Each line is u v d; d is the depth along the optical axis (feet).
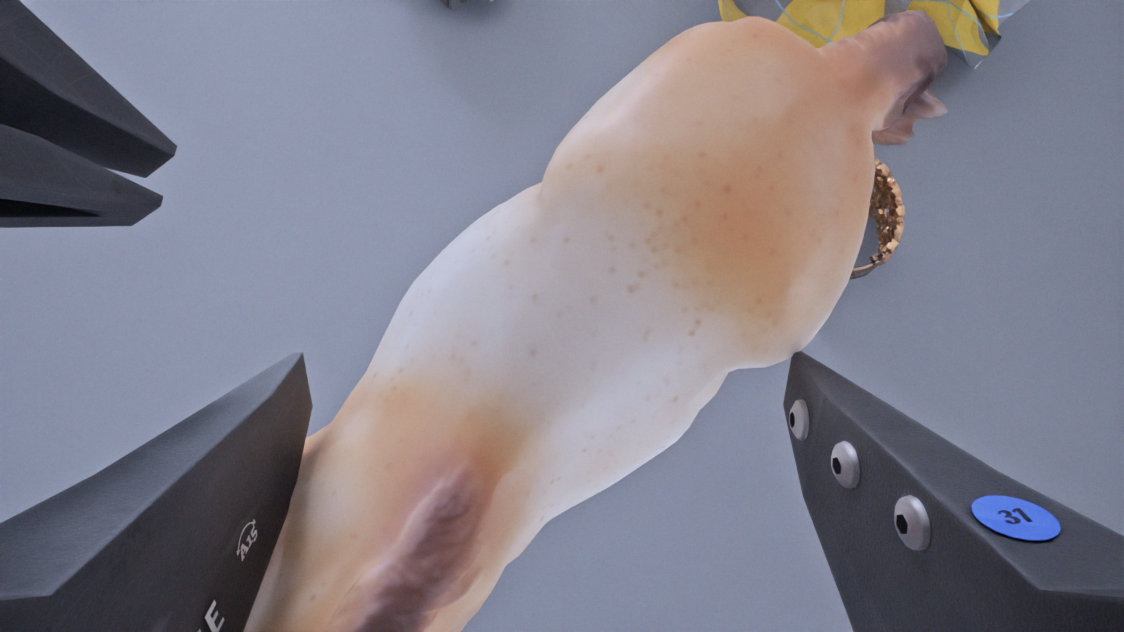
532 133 1.245
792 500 1.132
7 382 1.085
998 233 1.267
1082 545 0.257
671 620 1.077
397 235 1.184
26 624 0.225
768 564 1.106
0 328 1.102
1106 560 0.250
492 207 1.208
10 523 0.267
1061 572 0.244
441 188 1.209
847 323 1.207
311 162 1.203
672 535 1.105
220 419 0.338
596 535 1.097
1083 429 1.195
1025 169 1.302
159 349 1.113
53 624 0.236
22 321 1.107
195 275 1.144
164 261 1.145
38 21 0.308
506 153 1.233
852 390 0.366
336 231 1.178
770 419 1.159
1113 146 1.327
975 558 0.266
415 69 1.257
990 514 0.272
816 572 1.109
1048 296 1.246
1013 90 1.339
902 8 1.223
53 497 0.282
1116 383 1.218
